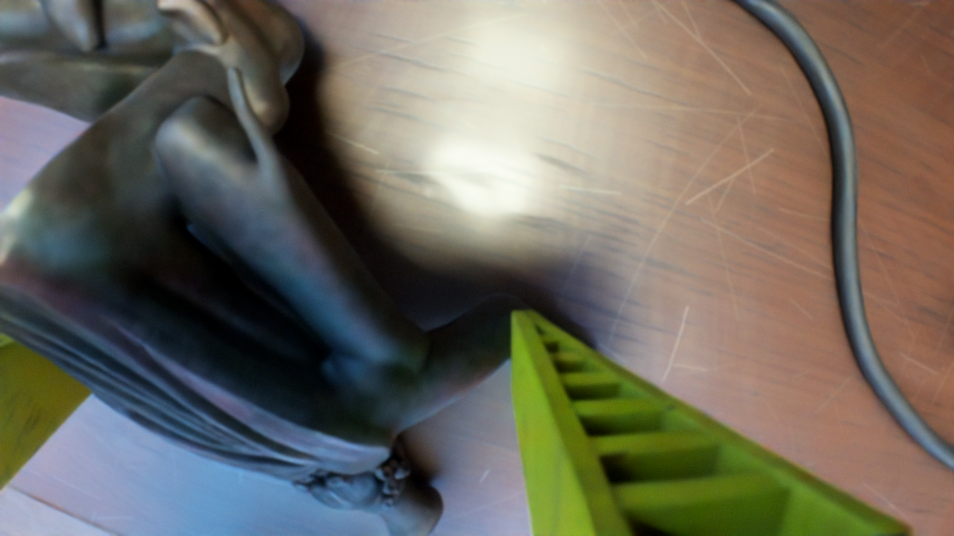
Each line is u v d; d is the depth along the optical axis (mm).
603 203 125
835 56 118
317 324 87
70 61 82
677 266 126
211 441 87
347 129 123
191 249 84
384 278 128
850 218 119
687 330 128
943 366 129
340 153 124
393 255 127
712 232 125
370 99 122
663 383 130
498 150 123
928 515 136
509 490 135
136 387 74
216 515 138
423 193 125
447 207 125
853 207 118
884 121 120
